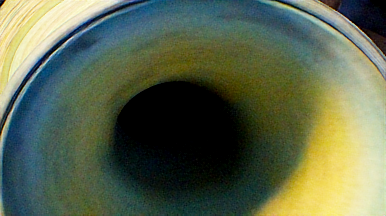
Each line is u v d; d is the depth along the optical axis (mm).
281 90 137
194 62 138
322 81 129
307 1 120
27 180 123
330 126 133
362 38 122
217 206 152
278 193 144
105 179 146
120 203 145
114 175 150
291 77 133
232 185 155
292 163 143
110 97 138
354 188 131
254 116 151
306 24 122
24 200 123
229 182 156
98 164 145
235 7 121
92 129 140
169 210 151
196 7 120
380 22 455
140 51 128
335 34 122
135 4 117
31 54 117
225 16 123
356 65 124
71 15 206
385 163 127
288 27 123
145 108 265
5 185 120
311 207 137
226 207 150
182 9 120
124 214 143
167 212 150
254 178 151
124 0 117
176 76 148
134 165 167
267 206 144
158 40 126
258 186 149
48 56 118
